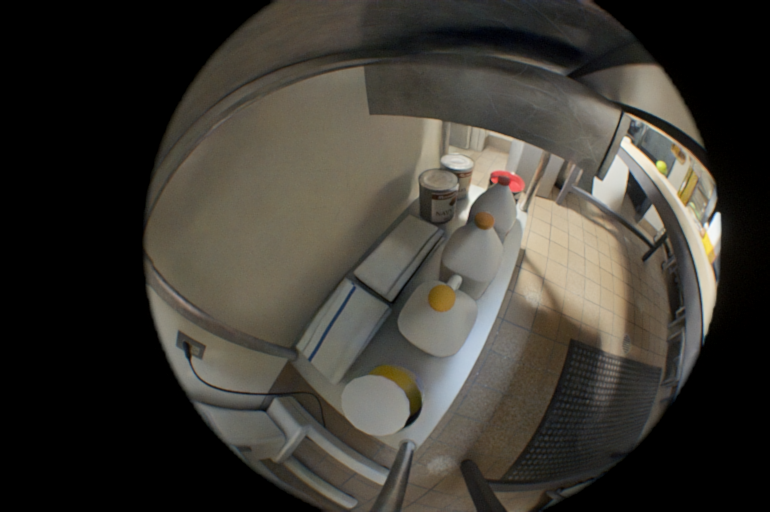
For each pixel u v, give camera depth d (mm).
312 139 330
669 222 127
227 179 174
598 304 744
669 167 493
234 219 220
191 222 107
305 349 398
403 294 577
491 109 231
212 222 165
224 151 140
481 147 1720
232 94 62
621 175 906
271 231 329
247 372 261
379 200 695
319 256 519
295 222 391
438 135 863
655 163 825
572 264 925
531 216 1170
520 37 92
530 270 909
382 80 263
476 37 135
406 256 610
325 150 382
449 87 231
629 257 940
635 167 272
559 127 191
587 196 1041
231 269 234
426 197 668
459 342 327
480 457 340
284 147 274
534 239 1043
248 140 183
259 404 271
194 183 94
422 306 308
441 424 469
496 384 572
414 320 322
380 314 485
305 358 412
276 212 326
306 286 501
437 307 267
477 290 480
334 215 516
